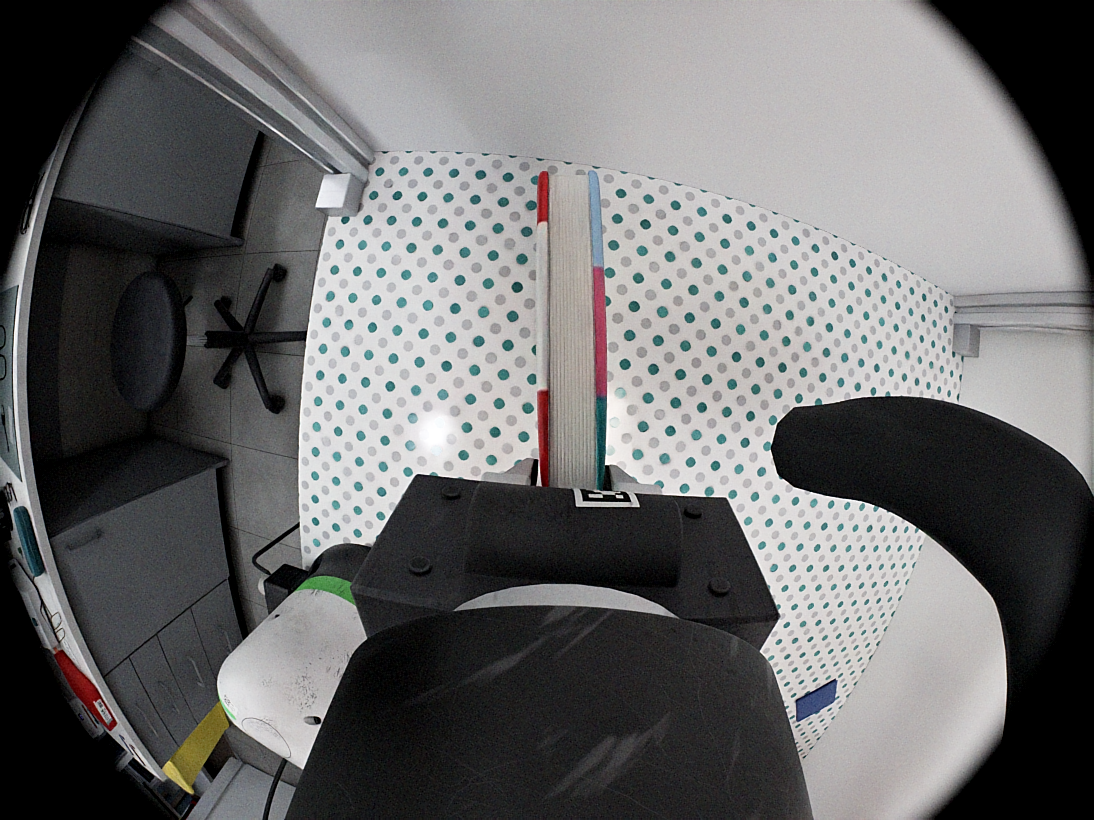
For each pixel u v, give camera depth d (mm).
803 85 174
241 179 1007
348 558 428
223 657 1085
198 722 825
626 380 424
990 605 269
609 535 105
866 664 476
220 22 113
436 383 429
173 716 708
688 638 57
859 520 441
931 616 377
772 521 442
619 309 415
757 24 136
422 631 61
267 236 1147
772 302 409
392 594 94
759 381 421
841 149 227
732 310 412
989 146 114
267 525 1283
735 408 426
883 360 413
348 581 392
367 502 448
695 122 266
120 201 542
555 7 161
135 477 872
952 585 356
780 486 436
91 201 441
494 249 409
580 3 155
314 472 445
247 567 1313
